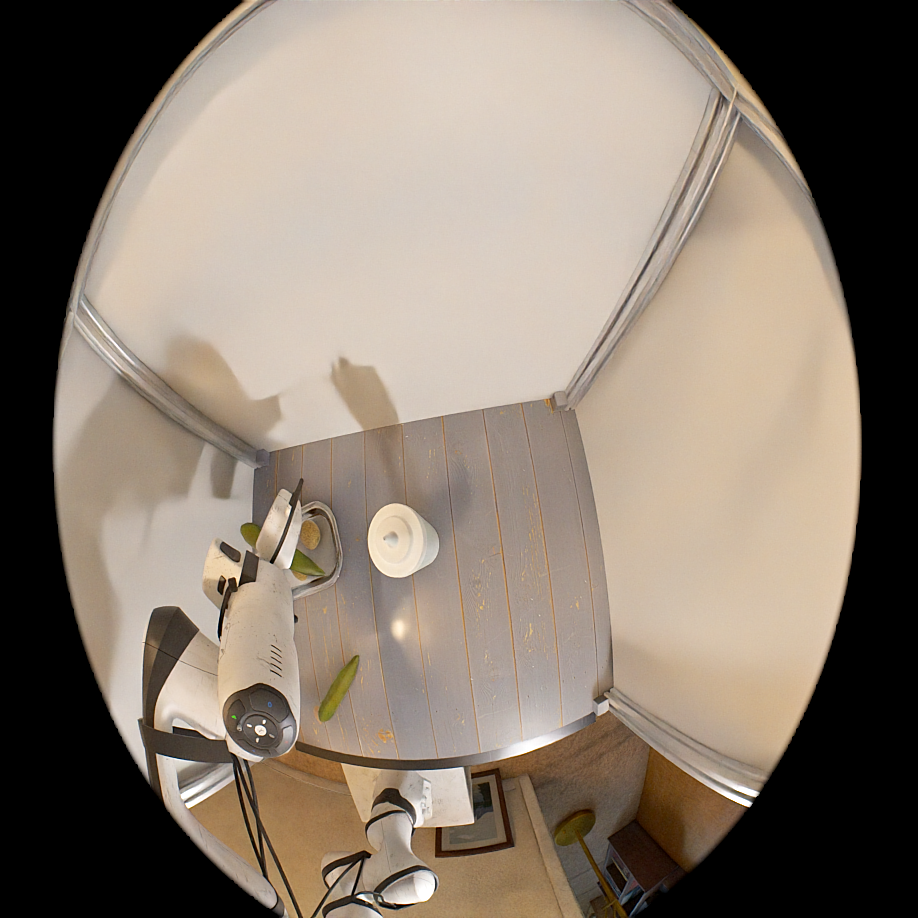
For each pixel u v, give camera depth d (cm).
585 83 8.5
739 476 14.5
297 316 24.7
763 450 10.9
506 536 47.8
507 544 47.4
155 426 20.0
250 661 11.7
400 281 25.1
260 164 9.9
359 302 26.0
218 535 35.0
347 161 13.2
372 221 18.5
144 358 14.8
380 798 33.7
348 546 47.1
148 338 13.5
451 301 28.9
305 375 33.9
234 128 6.0
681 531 24.4
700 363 19.4
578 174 15.9
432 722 37.6
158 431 20.8
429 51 7.4
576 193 17.7
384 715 37.7
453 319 31.6
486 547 47.3
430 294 27.4
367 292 25.2
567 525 48.1
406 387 43.0
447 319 31.4
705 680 14.7
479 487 50.4
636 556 34.9
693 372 20.8
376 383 40.2
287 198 13.6
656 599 28.7
